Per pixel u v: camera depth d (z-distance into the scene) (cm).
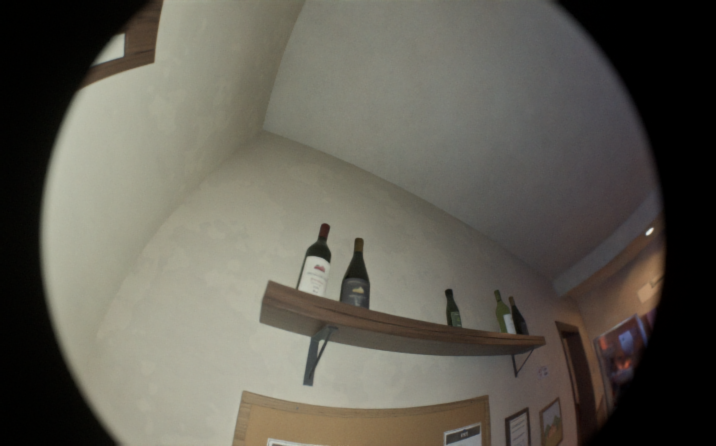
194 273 43.5
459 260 102.6
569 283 165.6
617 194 85.3
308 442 30.2
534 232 136.7
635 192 73.9
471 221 137.2
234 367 35.5
